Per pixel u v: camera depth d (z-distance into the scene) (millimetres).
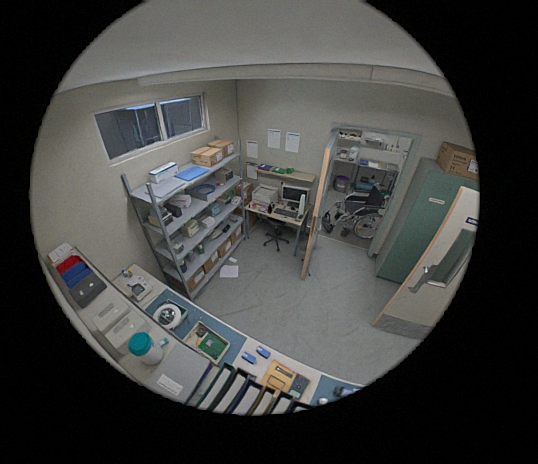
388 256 2537
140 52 363
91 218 1557
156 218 1918
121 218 1821
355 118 2341
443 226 1305
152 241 2234
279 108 2746
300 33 276
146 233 2080
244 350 1353
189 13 171
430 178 1862
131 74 991
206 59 625
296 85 2485
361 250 3304
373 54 427
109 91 1428
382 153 4497
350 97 2253
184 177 2033
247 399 506
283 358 1298
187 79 1153
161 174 1965
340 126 2464
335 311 2417
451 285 1449
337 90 2284
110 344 854
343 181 4831
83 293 1031
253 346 1377
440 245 1376
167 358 786
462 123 1736
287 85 2538
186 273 2388
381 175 4747
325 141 2662
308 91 2452
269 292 2697
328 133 2592
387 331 2118
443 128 1893
